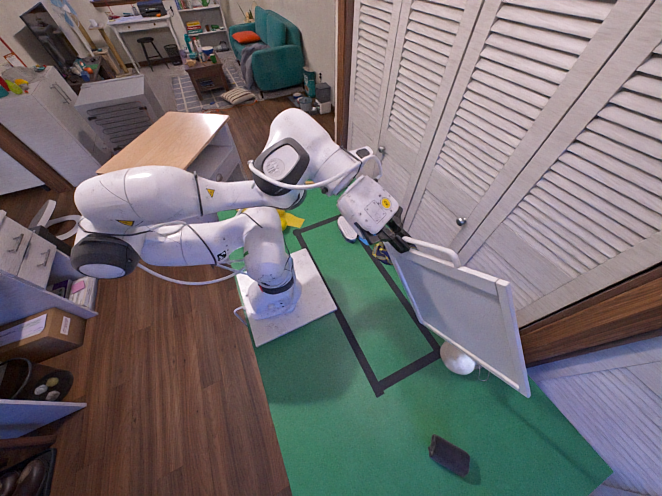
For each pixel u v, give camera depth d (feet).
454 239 3.377
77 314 5.461
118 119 7.815
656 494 2.269
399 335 2.739
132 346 5.279
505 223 2.611
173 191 1.398
